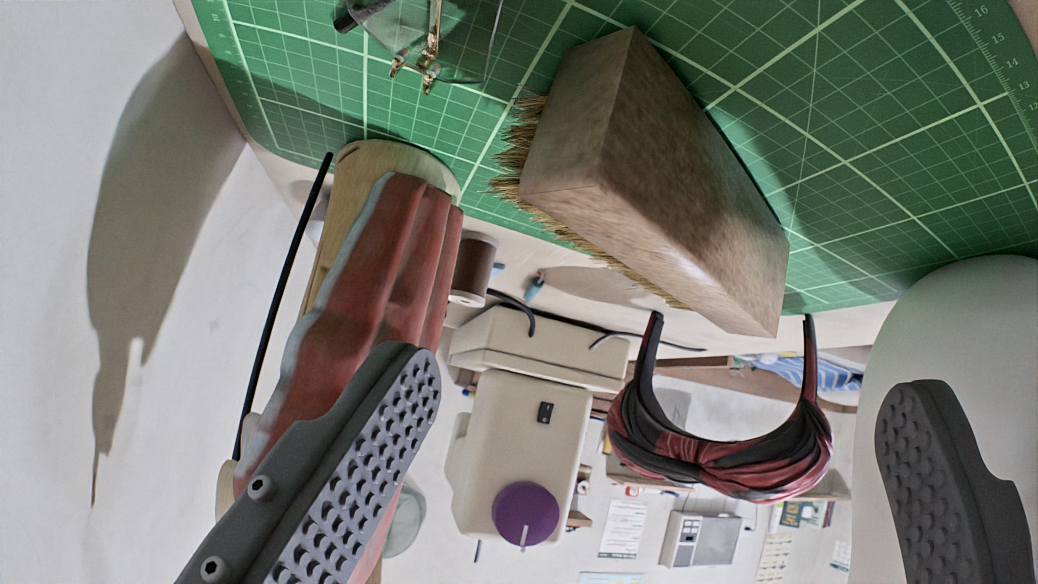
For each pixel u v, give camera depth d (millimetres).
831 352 1874
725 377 2533
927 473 54
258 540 51
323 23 113
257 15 110
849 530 2448
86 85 84
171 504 203
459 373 2068
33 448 82
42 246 84
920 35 70
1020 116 72
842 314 281
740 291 140
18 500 65
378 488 75
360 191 174
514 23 105
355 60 129
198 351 225
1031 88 61
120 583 132
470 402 2100
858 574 136
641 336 497
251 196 251
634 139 93
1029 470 81
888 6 67
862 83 91
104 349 130
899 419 66
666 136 102
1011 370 99
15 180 64
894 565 113
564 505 481
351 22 106
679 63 106
